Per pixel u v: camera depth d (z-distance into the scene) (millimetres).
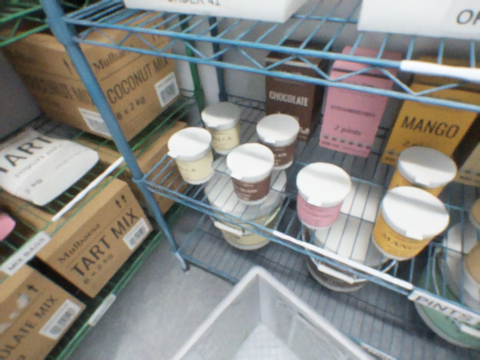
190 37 339
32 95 869
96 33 691
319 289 1023
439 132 566
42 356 772
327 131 692
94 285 872
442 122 550
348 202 751
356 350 545
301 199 527
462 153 615
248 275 664
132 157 654
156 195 1008
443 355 861
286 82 652
